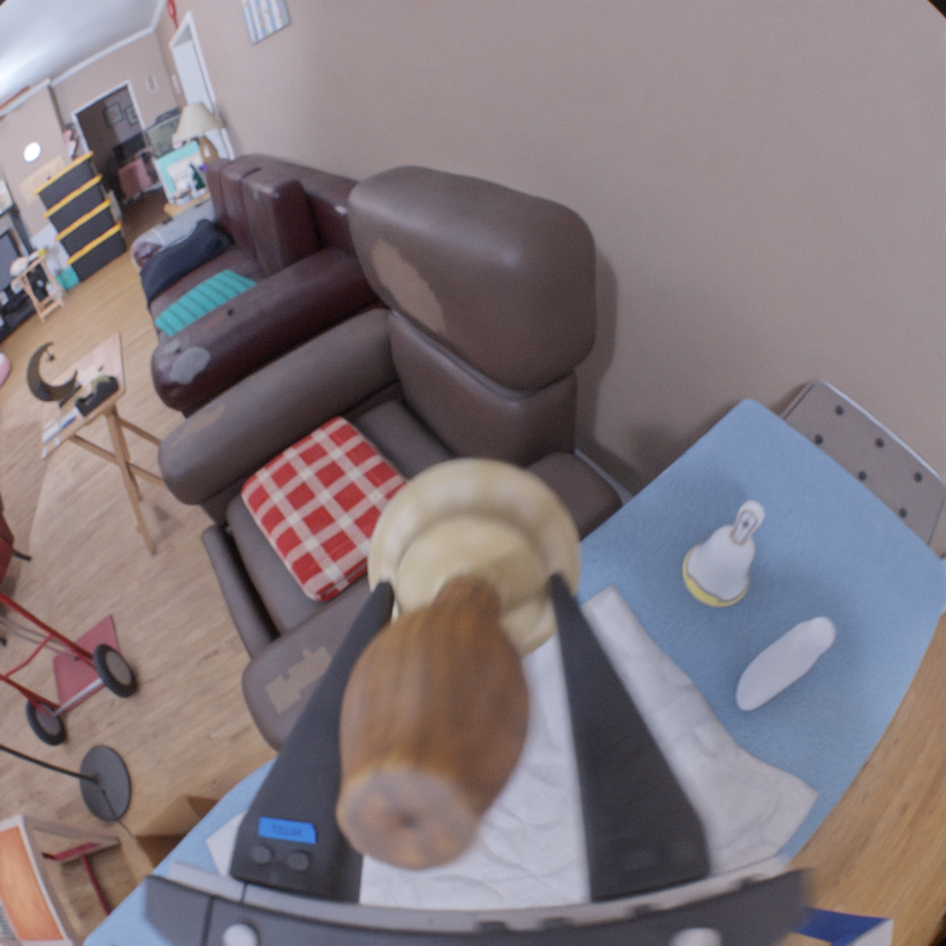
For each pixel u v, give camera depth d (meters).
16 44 0.975
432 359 0.979
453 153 1.129
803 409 0.571
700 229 0.717
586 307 0.717
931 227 0.350
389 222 0.756
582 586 0.448
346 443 1.081
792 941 0.591
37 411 2.518
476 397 0.901
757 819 0.285
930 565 0.375
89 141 5.306
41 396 1.126
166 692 1.291
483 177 1.104
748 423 0.534
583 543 0.476
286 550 0.929
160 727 1.216
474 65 0.841
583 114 0.740
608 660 0.111
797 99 0.405
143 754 1.155
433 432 1.213
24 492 2.014
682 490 0.494
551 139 0.849
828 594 0.393
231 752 1.167
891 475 0.484
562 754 0.358
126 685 1.226
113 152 5.814
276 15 1.210
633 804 0.076
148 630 1.435
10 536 1.583
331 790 0.083
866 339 0.553
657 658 0.394
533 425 0.893
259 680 0.702
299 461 1.065
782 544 0.436
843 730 0.310
